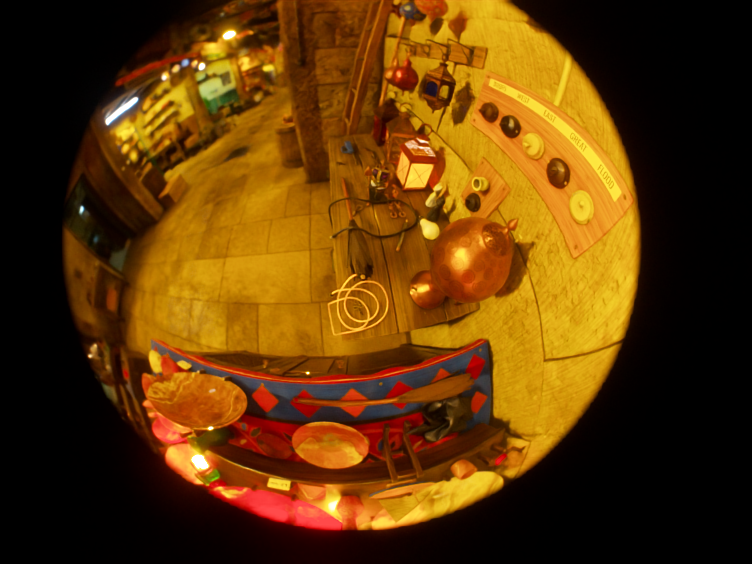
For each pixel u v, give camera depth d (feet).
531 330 0.681
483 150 1.124
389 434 0.766
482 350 1.103
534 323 0.671
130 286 3.483
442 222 1.949
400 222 1.939
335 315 3.939
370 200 2.031
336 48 2.207
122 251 4.567
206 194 6.418
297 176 6.565
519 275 0.917
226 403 0.688
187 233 5.218
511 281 1.000
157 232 5.328
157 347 0.886
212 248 4.855
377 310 1.435
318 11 1.079
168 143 6.871
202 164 8.294
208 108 12.677
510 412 0.464
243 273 4.436
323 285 4.328
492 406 0.737
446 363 1.098
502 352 0.937
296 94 3.258
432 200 1.970
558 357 0.312
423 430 0.696
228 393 0.792
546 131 0.386
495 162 1.024
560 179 0.392
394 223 1.931
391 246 1.780
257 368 1.712
